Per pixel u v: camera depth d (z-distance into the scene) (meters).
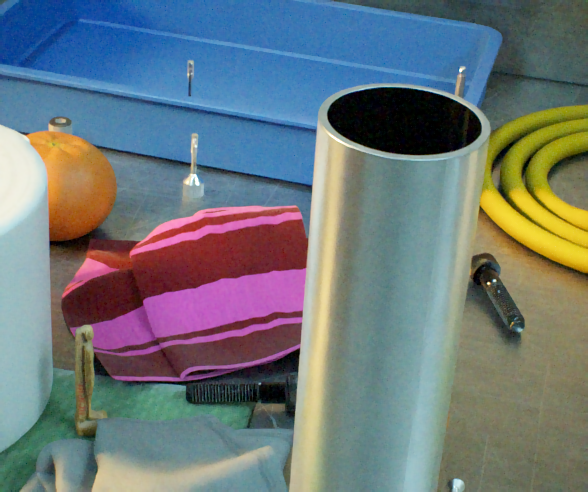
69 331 0.672
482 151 0.313
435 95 0.334
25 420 0.594
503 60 0.962
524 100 0.933
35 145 0.723
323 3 0.939
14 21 0.909
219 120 0.802
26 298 0.568
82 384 0.591
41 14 0.950
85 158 0.722
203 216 0.694
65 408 0.618
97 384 0.634
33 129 0.839
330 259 0.325
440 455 0.363
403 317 0.325
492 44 0.896
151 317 0.673
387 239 0.314
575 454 0.615
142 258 0.685
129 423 0.595
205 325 0.673
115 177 0.745
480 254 0.725
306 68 0.946
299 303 0.689
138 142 0.824
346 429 0.345
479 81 0.844
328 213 0.320
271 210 0.703
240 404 0.629
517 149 0.840
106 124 0.824
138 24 0.983
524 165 0.851
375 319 0.326
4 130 0.618
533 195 0.802
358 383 0.337
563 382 0.661
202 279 0.682
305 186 0.811
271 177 0.812
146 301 0.676
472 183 0.315
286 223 0.701
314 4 0.940
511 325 0.689
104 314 0.681
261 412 0.627
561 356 0.679
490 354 0.677
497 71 0.968
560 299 0.723
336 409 0.343
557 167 0.851
